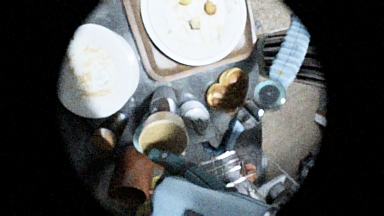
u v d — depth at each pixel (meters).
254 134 0.508
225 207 0.060
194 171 0.093
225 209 0.059
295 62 0.225
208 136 0.457
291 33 0.234
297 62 0.223
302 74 0.413
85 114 0.258
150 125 0.145
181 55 0.301
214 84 0.378
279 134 1.859
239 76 0.351
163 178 0.093
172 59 0.322
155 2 0.252
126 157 0.313
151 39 0.294
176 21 0.284
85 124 0.338
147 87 0.351
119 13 0.272
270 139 1.843
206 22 0.299
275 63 0.249
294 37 0.231
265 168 1.863
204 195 0.071
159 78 0.313
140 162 0.311
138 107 0.364
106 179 0.337
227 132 0.324
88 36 0.213
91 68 0.241
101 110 0.267
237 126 0.276
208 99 0.379
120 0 0.261
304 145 2.215
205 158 0.492
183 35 0.298
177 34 0.295
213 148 0.343
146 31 0.285
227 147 0.285
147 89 0.353
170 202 0.074
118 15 0.273
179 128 0.155
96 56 0.236
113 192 0.270
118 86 0.262
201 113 0.329
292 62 0.229
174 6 0.271
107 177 0.345
